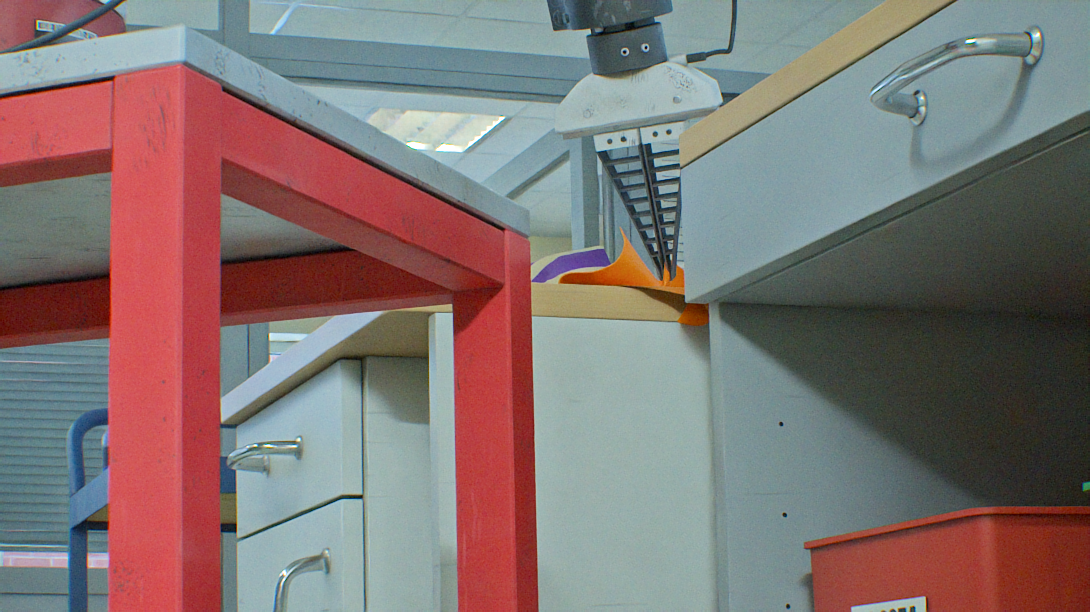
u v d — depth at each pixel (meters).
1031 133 1.196
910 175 1.322
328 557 1.811
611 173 1.771
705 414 1.690
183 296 0.841
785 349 1.635
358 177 0.995
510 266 1.148
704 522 1.674
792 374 1.633
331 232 1.012
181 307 0.840
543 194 10.673
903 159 1.330
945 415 1.670
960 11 1.272
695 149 1.624
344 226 1.001
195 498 0.836
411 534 1.791
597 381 1.665
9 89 0.884
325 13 7.923
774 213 1.496
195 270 0.851
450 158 9.976
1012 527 1.342
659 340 1.688
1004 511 1.337
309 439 1.894
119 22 1.101
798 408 1.630
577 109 1.753
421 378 1.817
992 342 1.695
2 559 10.522
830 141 1.422
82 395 5.127
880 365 1.659
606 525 1.647
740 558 1.593
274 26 8.051
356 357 1.815
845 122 1.403
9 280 1.244
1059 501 1.691
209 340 0.857
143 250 0.848
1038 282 1.580
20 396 5.076
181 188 0.848
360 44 5.459
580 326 1.668
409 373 1.815
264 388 1.995
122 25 1.107
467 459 1.136
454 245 1.088
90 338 1.257
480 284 1.136
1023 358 1.702
